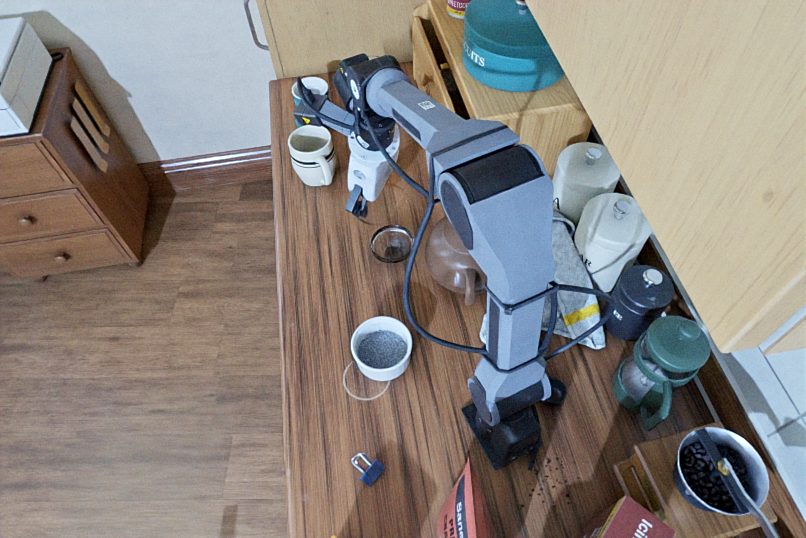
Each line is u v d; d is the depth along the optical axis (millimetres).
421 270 921
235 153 2186
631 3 258
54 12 1643
